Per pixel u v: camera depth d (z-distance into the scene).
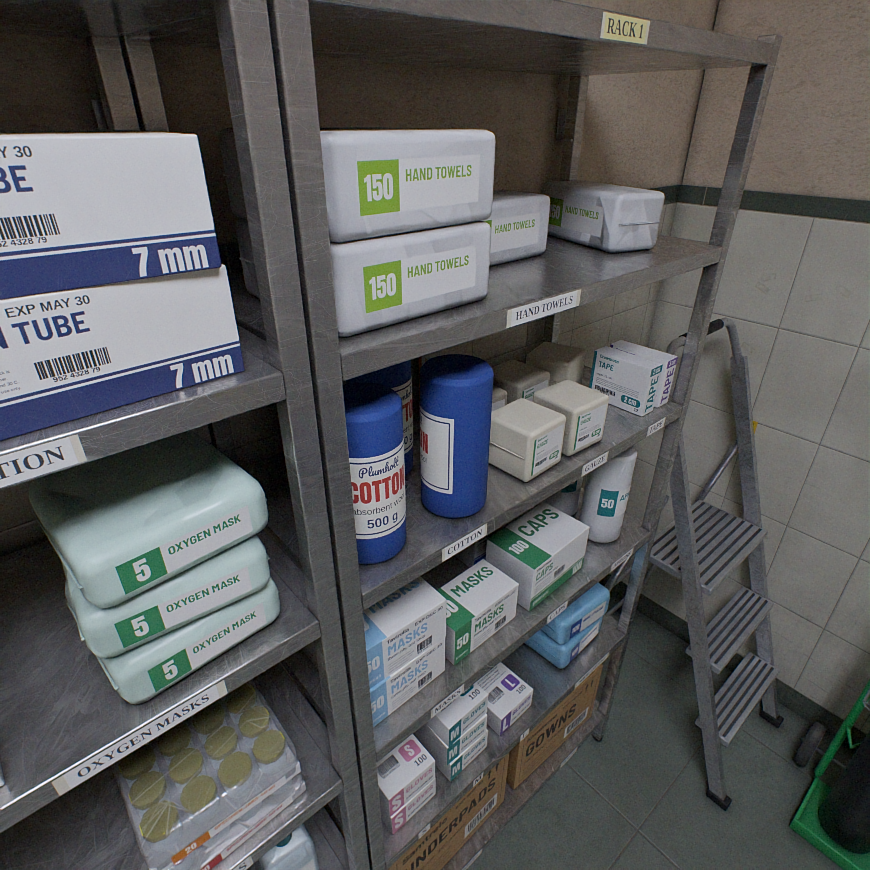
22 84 0.645
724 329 1.710
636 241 1.001
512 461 0.965
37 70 0.649
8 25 0.553
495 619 1.108
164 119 0.706
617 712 1.959
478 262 0.700
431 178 0.604
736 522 1.745
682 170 1.655
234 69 0.416
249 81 0.418
